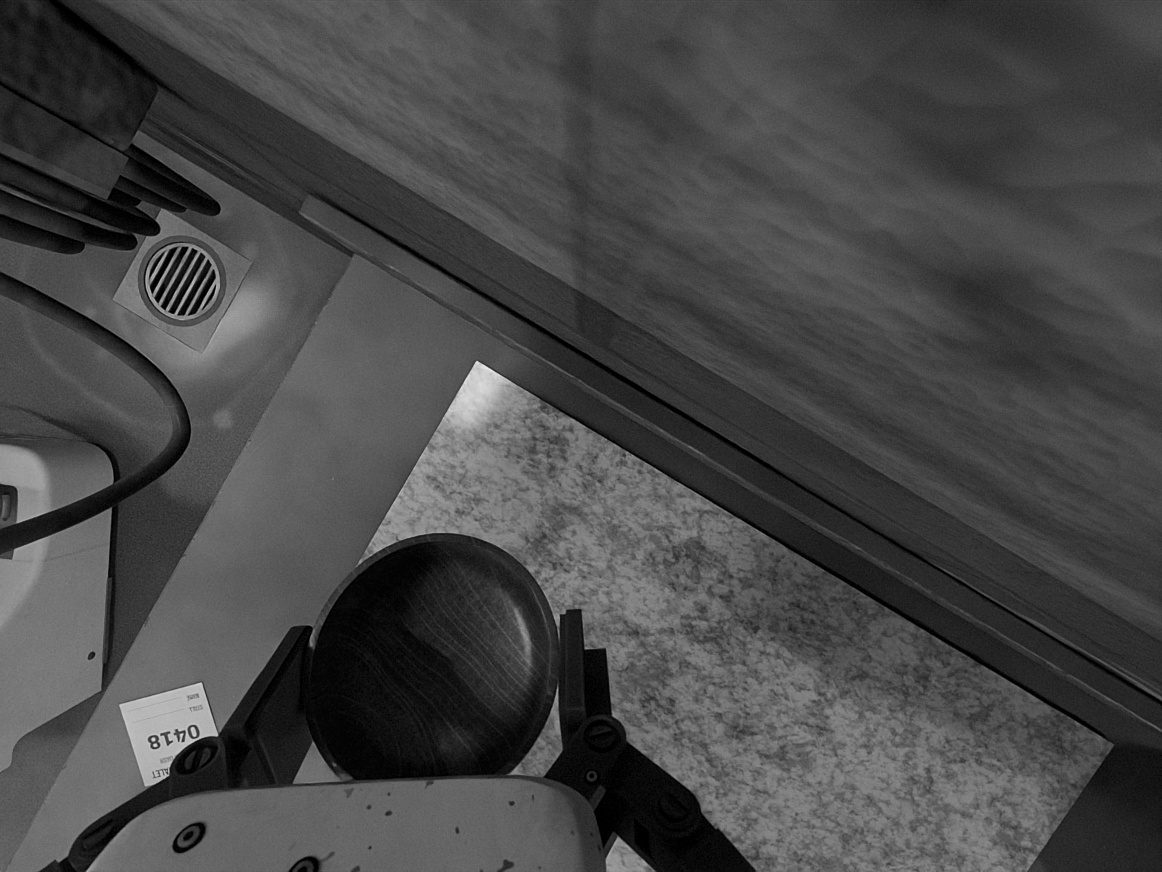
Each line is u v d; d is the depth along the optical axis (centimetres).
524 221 11.7
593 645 37.9
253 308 126.5
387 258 29.9
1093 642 23.7
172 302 127.2
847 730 37.6
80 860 12.1
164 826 10.6
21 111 19.2
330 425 38.0
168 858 10.1
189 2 10.6
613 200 7.9
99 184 23.0
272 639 38.8
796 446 19.3
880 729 37.5
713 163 5.6
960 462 10.3
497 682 18.5
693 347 13.9
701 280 9.0
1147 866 37.8
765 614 37.4
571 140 6.9
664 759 38.1
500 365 37.5
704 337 12.4
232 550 38.6
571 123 6.5
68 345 128.1
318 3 7.3
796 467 24.9
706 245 7.6
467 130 8.6
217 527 38.6
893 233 5.0
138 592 130.3
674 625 37.6
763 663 37.6
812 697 37.6
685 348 14.6
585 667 16.0
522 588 18.9
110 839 12.4
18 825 133.8
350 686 18.1
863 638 37.3
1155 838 37.7
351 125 12.4
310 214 29.9
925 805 37.7
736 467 29.9
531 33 5.3
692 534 37.3
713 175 5.8
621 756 13.0
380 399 37.8
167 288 127.1
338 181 21.8
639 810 12.1
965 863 37.8
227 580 38.7
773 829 38.1
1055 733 37.2
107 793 39.7
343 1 6.9
